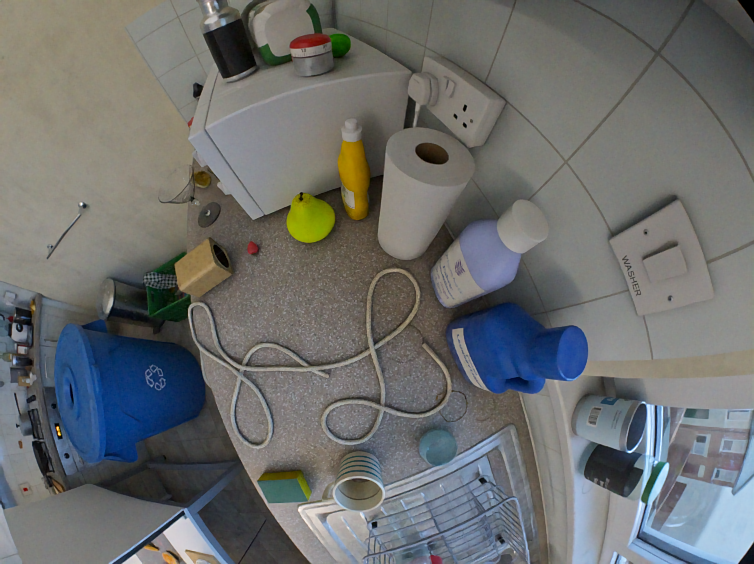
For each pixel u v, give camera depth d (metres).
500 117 0.196
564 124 0.125
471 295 0.295
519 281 0.298
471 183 0.321
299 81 0.226
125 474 0.537
